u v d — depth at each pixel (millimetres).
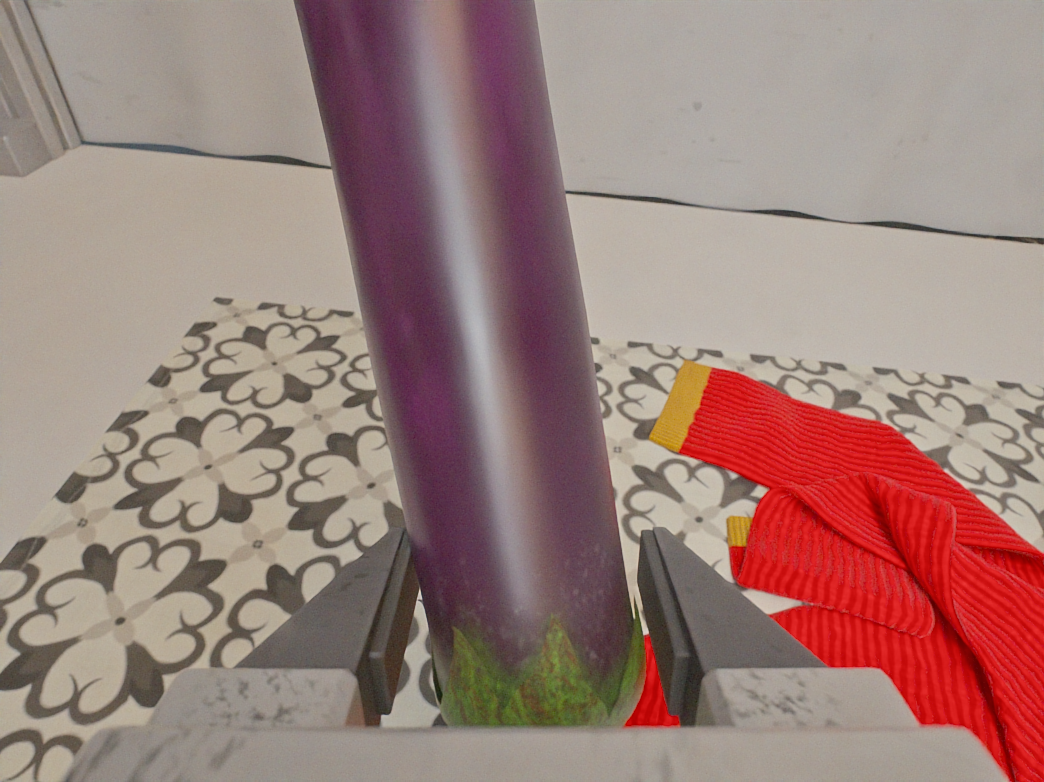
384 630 83
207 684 68
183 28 518
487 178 94
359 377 369
